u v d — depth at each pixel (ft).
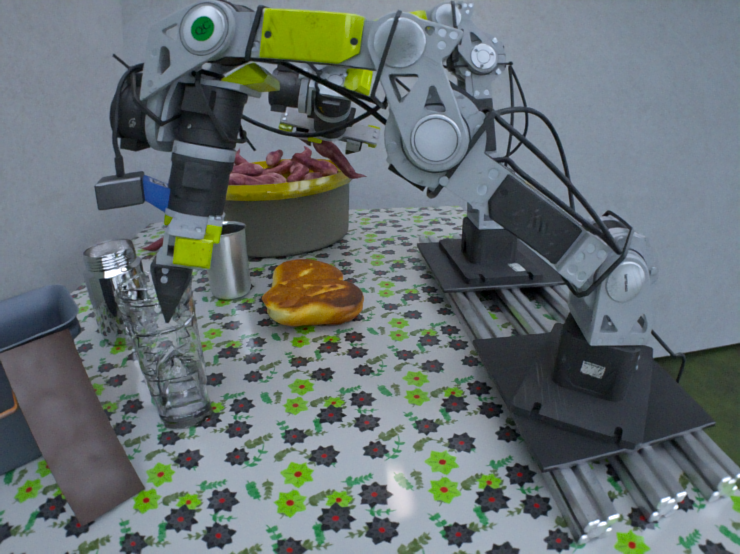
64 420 1.012
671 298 5.049
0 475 1.074
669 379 1.339
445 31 0.907
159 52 0.981
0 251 2.047
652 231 4.630
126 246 1.908
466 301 1.999
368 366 1.723
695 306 5.147
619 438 1.118
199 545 0.966
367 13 3.556
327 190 2.673
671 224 4.608
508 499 1.102
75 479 0.973
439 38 0.914
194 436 1.349
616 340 1.173
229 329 1.999
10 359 0.949
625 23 3.633
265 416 1.454
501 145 4.139
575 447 1.110
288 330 1.988
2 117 2.009
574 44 3.733
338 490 1.163
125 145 1.191
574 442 1.128
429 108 1.006
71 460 0.985
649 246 1.083
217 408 1.485
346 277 2.524
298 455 1.289
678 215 4.565
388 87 0.976
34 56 2.232
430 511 1.086
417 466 1.241
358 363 1.744
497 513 1.062
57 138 2.596
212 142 1.125
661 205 4.499
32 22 2.183
